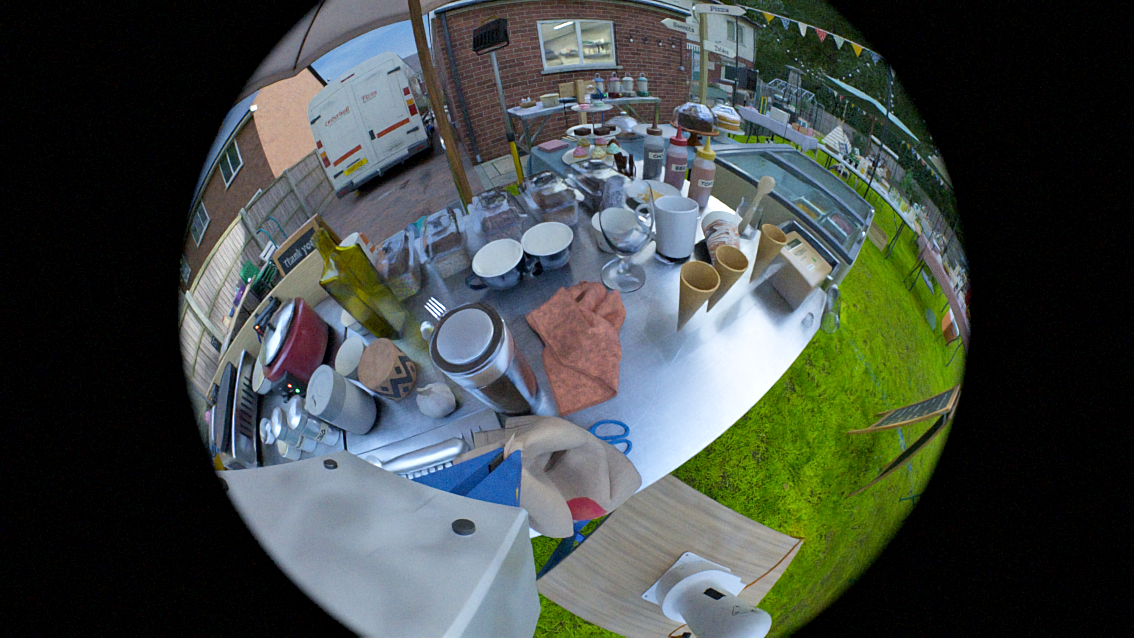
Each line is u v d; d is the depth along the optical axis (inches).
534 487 6.75
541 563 26.97
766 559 8.26
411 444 10.99
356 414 10.81
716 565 9.42
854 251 15.40
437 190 109.97
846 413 31.36
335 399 9.38
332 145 93.45
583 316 14.06
